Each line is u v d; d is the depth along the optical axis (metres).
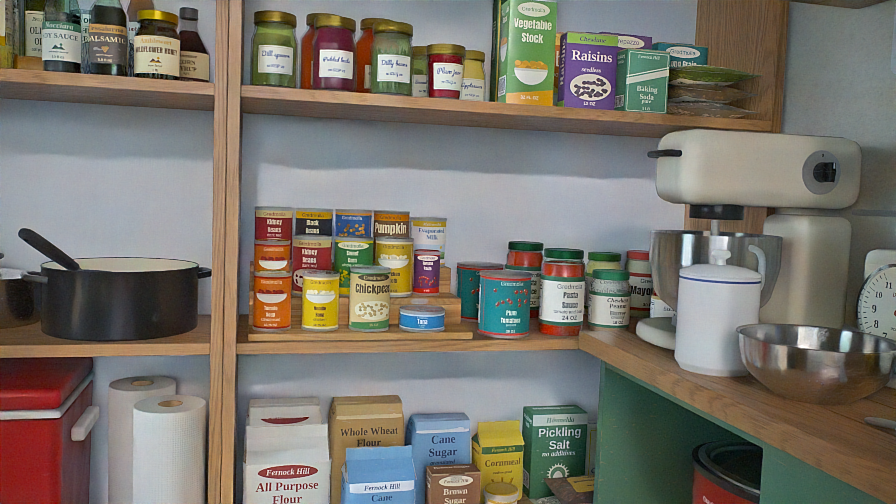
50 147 1.471
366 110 1.406
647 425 1.395
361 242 1.449
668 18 1.763
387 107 1.342
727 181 1.174
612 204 1.766
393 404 1.566
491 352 1.723
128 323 1.268
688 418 1.414
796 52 1.491
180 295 1.333
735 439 1.443
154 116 1.512
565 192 1.736
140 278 1.272
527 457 1.707
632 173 1.772
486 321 1.442
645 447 1.398
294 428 1.394
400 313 1.416
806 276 1.225
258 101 1.325
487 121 1.530
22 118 1.456
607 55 1.428
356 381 1.654
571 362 1.773
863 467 0.729
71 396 1.333
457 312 1.494
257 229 1.502
